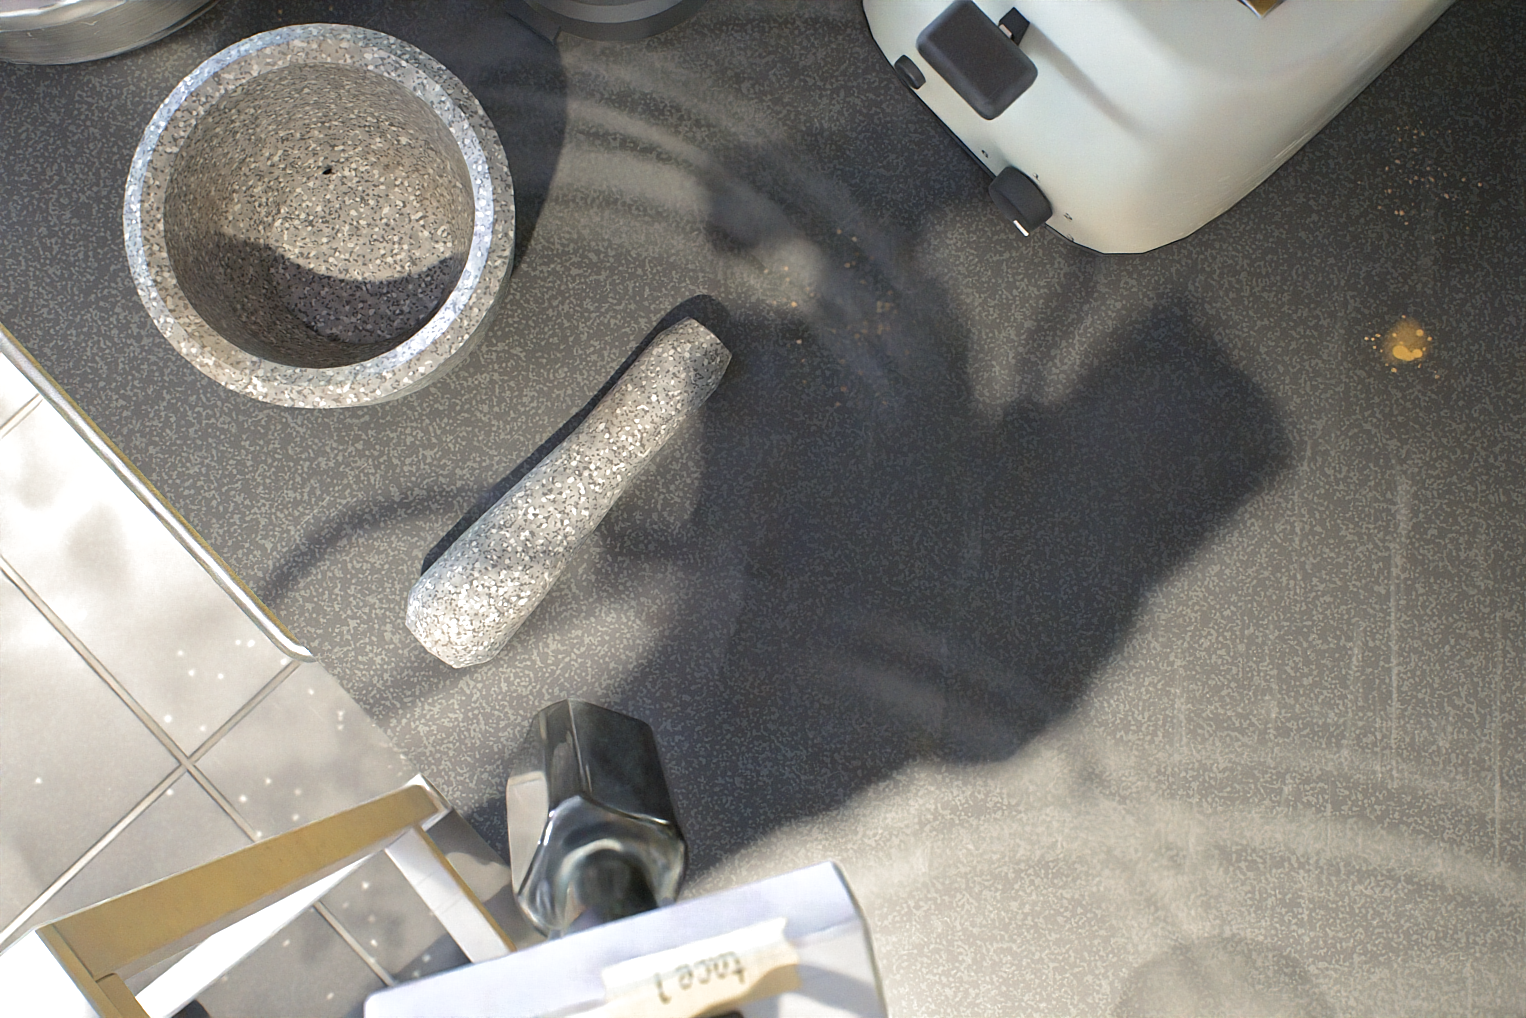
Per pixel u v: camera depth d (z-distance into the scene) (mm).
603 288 759
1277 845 743
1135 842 744
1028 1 594
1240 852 743
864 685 748
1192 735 746
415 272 733
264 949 1641
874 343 757
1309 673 748
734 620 750
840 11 766
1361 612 749
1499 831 744
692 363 728
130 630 1660
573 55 765
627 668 748
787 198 761
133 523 1666
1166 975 740
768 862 743
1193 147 604
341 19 766
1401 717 747
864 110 763
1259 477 753
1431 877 743
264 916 1441
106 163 762
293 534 752
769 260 759
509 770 746
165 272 665
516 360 757
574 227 760
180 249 679
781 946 358
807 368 756
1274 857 743
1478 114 763
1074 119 632
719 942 361
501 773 746
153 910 882
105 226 761
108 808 1649
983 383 756
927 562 751
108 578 1663
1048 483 753
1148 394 755
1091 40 585
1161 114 590
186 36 766
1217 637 749
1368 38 578
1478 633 749
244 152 707
